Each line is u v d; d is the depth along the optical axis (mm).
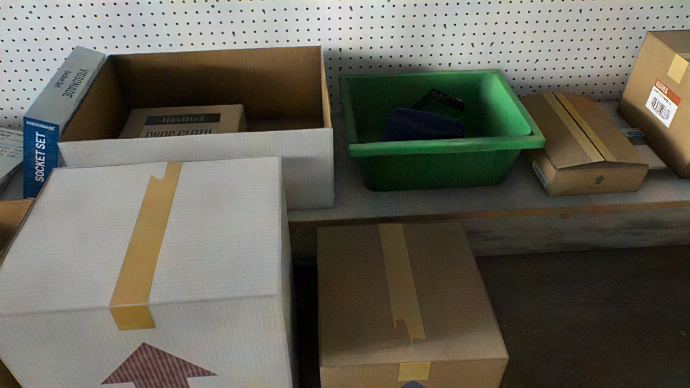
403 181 1103
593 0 1240
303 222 1061
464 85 1253
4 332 684
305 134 963
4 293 690
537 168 1157
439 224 1049
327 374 814
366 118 1281
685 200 1100
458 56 1304
